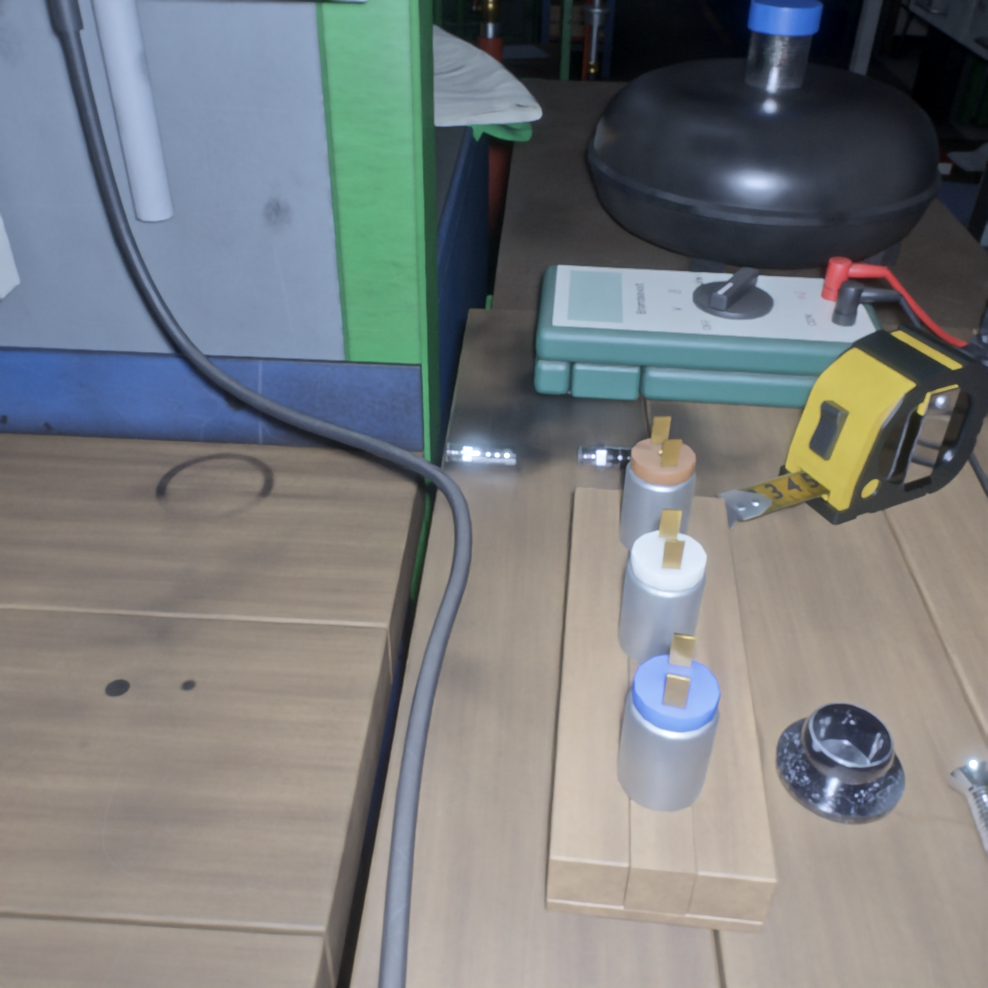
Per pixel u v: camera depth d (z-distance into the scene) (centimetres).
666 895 26.2
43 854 37.4
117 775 40.4
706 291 51.0
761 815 27.0
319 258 54.7
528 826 29.6
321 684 44.7
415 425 59.1
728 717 29.8
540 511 42.3
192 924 35.4
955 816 30.1
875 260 69.5
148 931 35.0
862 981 25.9
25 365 58.1
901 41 502.3
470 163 88.8
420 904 27.4
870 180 60.8
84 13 47.8
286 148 51.2
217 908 35.8
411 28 47.1
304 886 36.5
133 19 46.2
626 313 49.6
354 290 55.3
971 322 62.7
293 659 45.9
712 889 25.8
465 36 476.0
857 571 39.5
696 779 26.5
